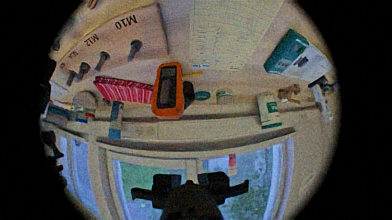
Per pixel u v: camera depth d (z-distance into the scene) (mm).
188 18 101
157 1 68
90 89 242
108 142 461
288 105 479
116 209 349
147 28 93
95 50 95
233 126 425
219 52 170
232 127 424
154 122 449
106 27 68
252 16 80
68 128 502
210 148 440
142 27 90
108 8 51
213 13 90
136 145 456
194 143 451
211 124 435
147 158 490
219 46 155
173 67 191
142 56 144
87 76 148
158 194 89
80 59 94
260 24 89
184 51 170
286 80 235
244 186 88
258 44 133
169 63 196
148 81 265
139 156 500
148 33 102
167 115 160
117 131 353
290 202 220
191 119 489
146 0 62
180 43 149
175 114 160
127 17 68
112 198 385
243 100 453
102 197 318
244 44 141
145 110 516
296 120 399
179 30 122
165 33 125
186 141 456
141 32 97
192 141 455
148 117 502
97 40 80
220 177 104
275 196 356
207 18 100
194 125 437
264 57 163
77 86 196
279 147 495
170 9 84
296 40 67
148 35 105
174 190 78
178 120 490
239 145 420
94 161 414
